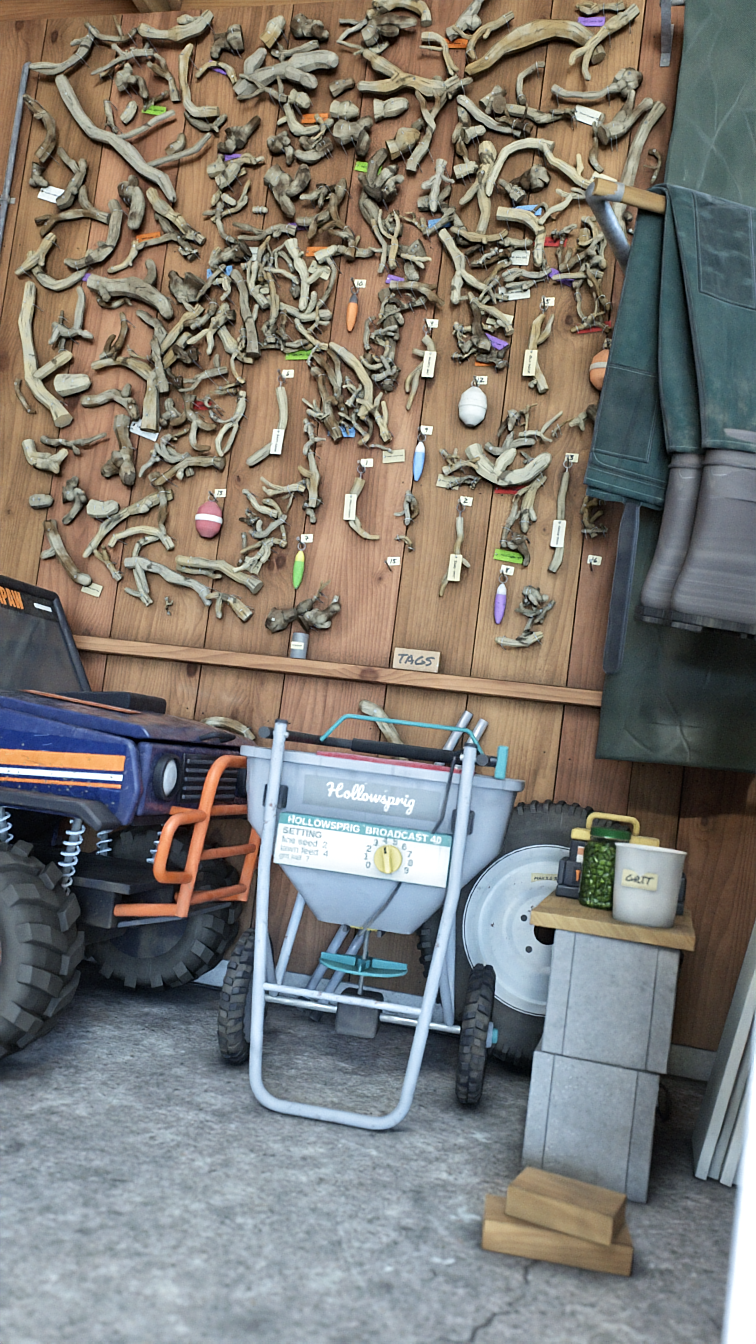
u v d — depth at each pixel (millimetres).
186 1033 2233
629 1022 1671
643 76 2630
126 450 2844
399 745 2351
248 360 2795
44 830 2456
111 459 2846
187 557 2748
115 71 3012
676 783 2446
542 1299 1298
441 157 2741
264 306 2780
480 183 2670
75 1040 2088
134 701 2178
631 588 2181
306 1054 2192
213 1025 2319
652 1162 1821
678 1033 2393
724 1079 1775
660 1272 1411
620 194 2037
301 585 2721
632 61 2640
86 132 2960
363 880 1944
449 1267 1349
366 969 2023
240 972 2002
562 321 2619
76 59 2992
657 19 2635
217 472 2812
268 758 1919
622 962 1682
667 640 2279
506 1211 1435
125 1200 1421
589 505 2506
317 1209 1469
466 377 2667
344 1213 1467
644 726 2278
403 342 2717
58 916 1846
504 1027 2222
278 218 2840
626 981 1678
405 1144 1757
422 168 2751
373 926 1979
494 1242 1409
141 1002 2433
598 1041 1679
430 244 2725
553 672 2541
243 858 2688
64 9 3166
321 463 2740
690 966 2400
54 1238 1294
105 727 1961
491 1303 1273
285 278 2818
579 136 2655
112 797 1912
